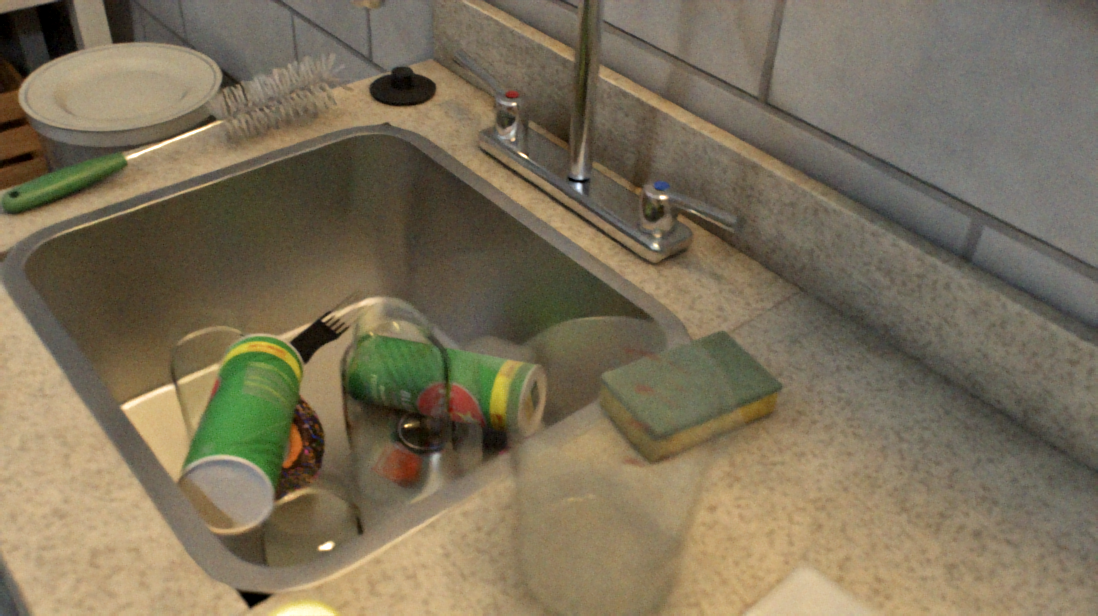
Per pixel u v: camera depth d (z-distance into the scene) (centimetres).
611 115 97.3
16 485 67.0
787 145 85.1
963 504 69.1
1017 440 74.0
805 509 68.2
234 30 163.7
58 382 74.6
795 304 85.3
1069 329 69.7
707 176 90.5
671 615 61.4
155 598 60.8
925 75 72.9
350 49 136.6
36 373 75.2
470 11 108.6
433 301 109.9
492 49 108.1
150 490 66.9
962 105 71.6
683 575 63.7
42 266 87.9
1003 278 74.2
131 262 94.1
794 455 72.0
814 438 73.3
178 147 100.6
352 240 109.6
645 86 95.5
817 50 79.2
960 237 75.7
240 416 75.1
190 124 153.4
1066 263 70.1
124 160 94.6
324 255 108.1
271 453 74.0
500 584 62.6
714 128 89.4
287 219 103.0
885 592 63.3
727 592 62.8
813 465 71.3
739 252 90.8
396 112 107.9
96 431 71.0
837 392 77.2
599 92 97.4
